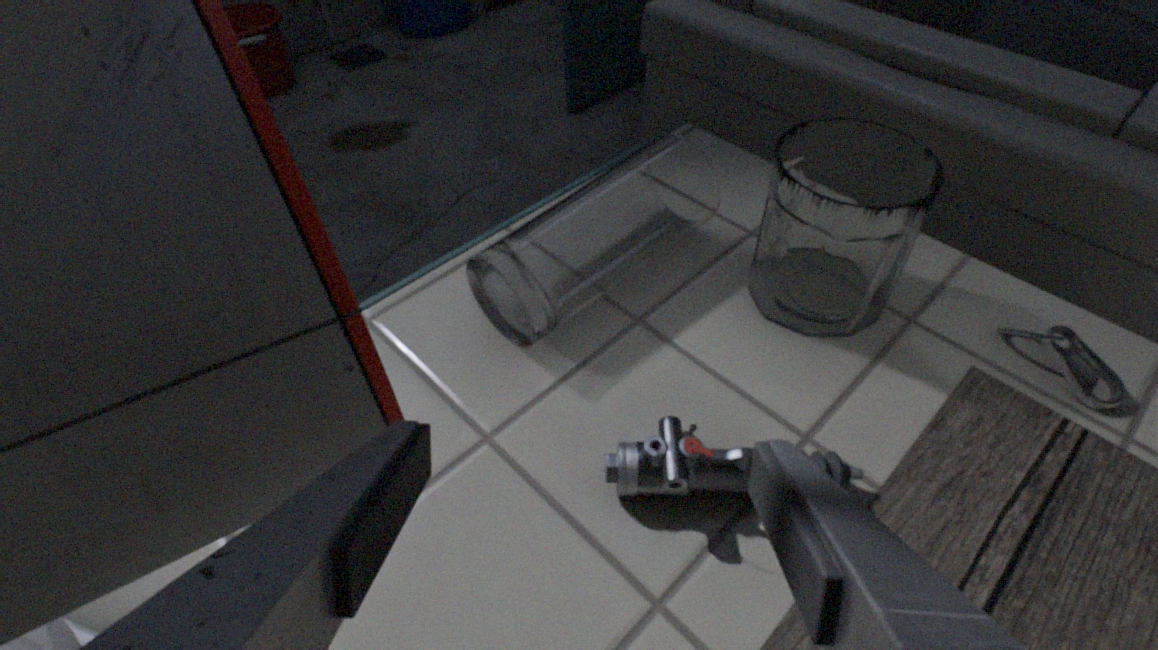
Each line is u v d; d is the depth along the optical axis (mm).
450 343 343
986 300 365
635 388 322
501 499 280
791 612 246
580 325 352
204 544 123
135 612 53
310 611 62
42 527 93
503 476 288
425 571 259
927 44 516
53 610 109
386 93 2342
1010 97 480
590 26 2082
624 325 352
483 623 245
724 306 362
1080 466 290
